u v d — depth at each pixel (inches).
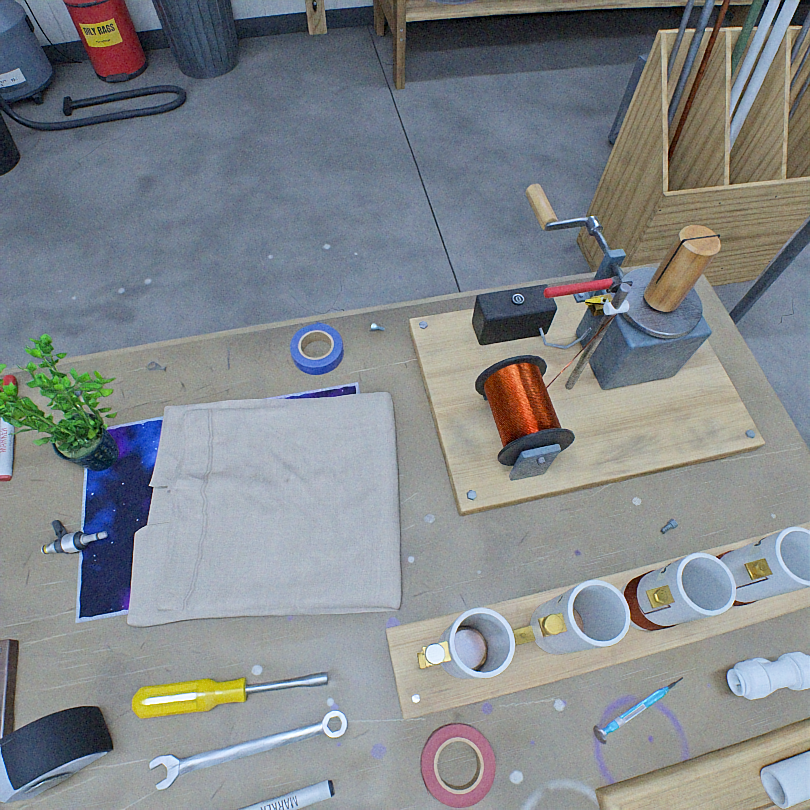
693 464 23.68
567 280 28.81
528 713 18.97
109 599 20.45
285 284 71.56
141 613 19.96
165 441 23.57
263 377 25.49
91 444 21.45
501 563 21.56
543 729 18.73
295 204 78.96
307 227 76.72
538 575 21.36
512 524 22.34
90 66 96.64
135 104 90.70
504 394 20.93
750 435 23.53
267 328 26.86
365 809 17.46
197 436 23.51
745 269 71.12
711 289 28.80
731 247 65.88
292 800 17.11
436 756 17.65
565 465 22.82
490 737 18.58
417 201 79.77
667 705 19.13
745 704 19.14
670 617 16.98
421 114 90.25
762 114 57.85
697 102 57.59
